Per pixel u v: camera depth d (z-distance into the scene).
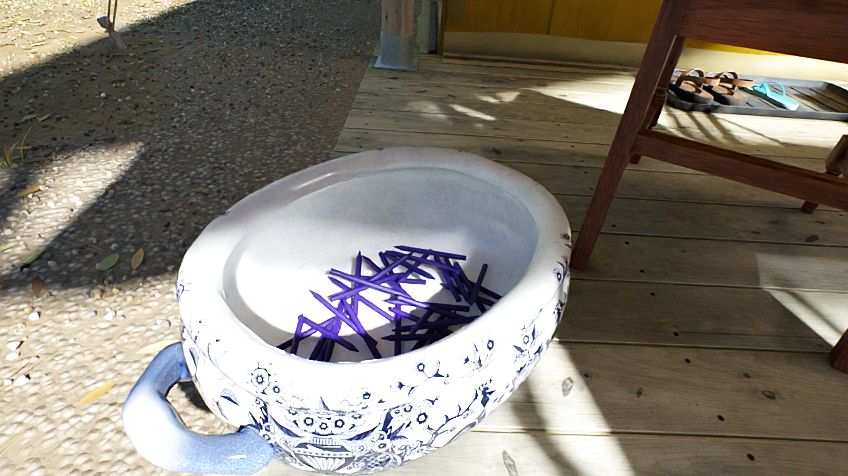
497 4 1.666
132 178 0.917
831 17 0.505
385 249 0.724
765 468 0.502
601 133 1.248
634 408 0.554
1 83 1.282
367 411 0.356
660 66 0.601
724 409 0.560
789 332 0.675
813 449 0.524
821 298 0.742
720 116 1.427
